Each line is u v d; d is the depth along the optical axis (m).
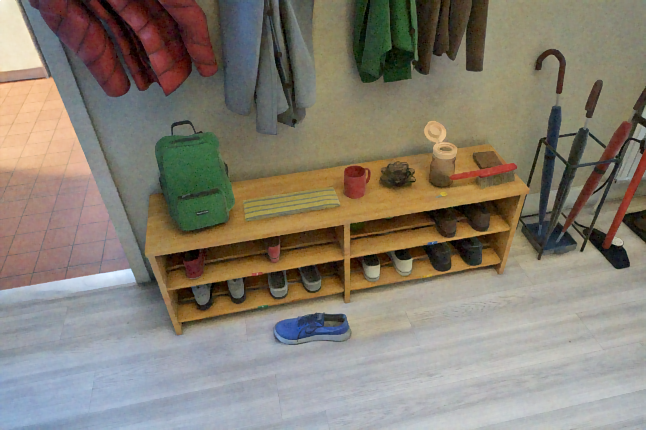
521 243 2.335
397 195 1.884
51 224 2.556
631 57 2.027
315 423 1.708
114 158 1.833
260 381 1.837
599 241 2.311
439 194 1.880
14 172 2.924
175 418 1.739
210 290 2.038
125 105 1.716
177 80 1.567
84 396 1.815
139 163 1.867
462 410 1.726
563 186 1.985
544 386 1.783
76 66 1.602
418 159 2.059
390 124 1.989
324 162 2.038
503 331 1.967
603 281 2.143
